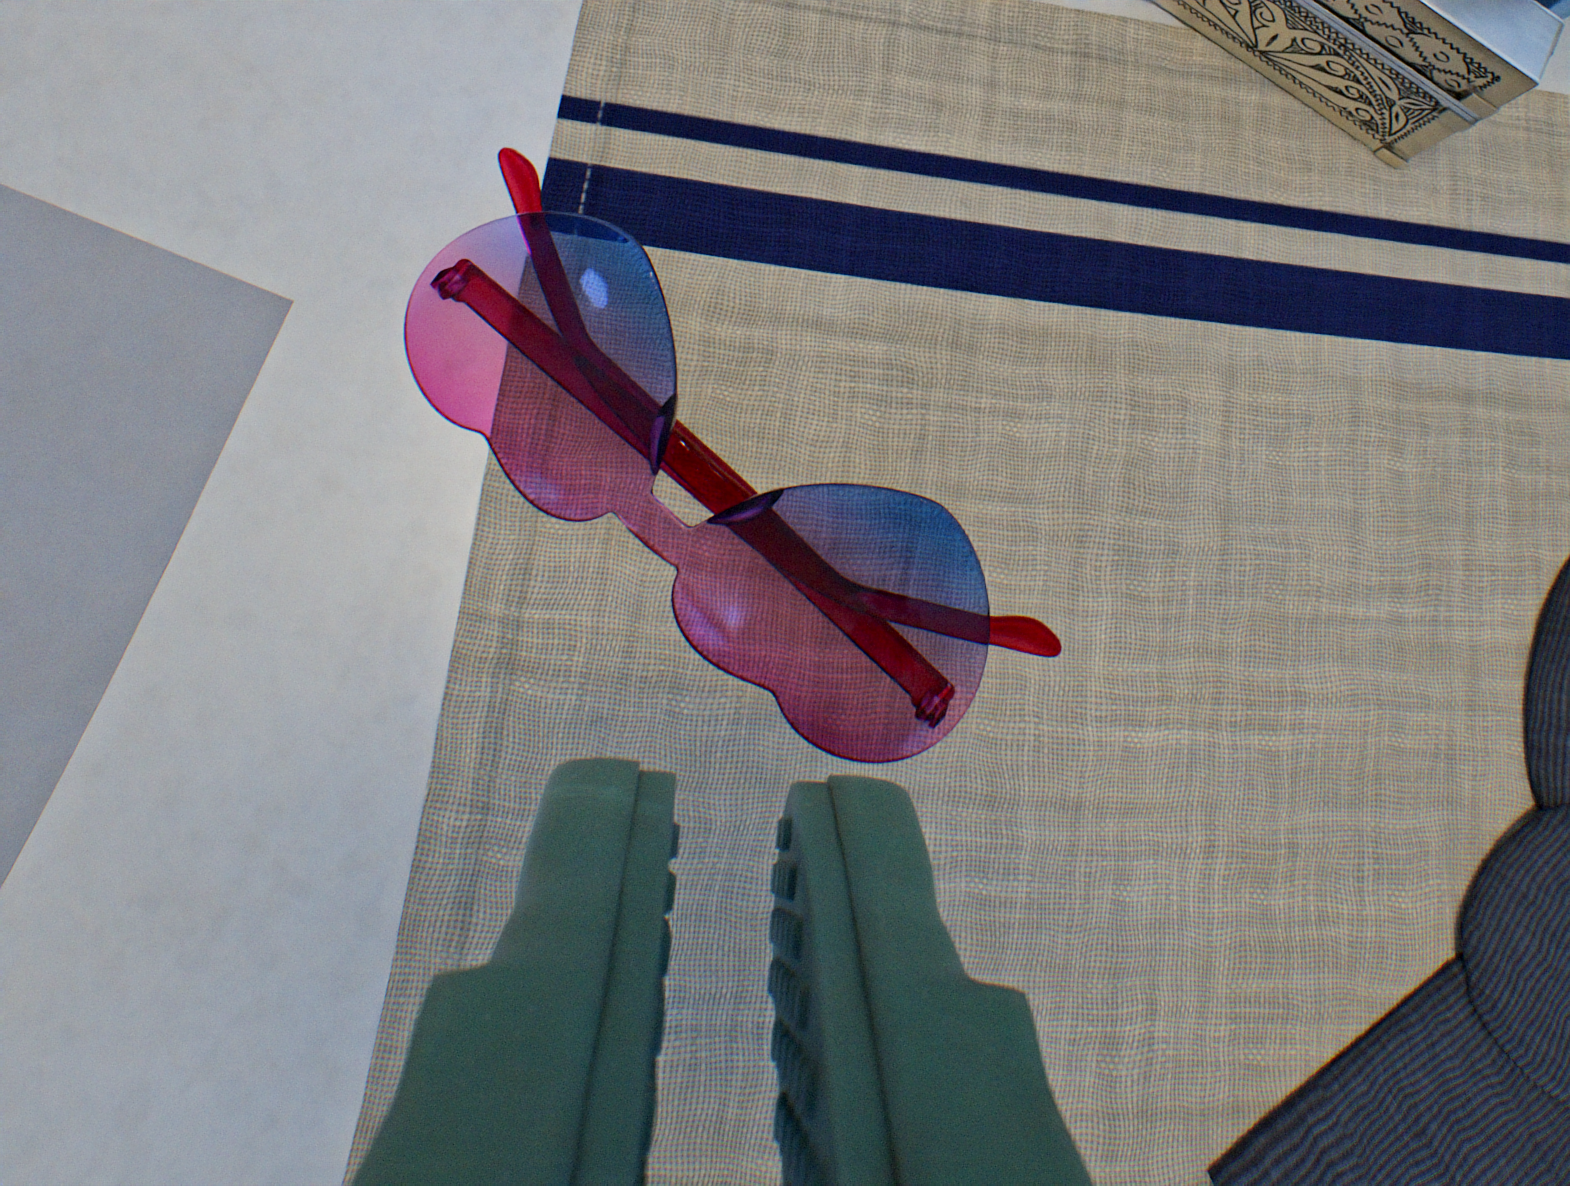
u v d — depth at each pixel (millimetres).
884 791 107
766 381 276
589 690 244
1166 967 247
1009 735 258
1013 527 275
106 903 214
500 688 241
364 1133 209
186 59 274
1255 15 312
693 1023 226
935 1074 69
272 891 220
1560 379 317
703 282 281
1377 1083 243
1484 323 319
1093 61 322
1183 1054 241
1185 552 281
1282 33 311
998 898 246
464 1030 68
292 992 215
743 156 294
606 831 93
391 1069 213
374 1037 215
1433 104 299
